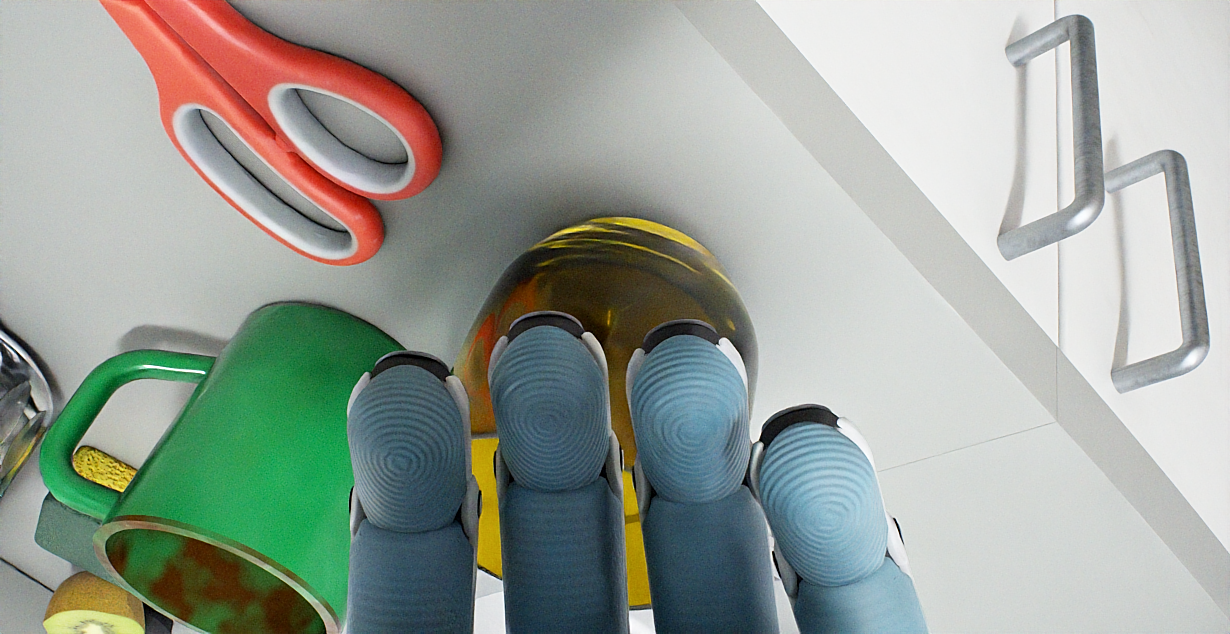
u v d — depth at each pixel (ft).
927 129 1.241
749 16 0.877
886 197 0.940
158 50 0.926
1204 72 2.499
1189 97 2.278
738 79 0.837
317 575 1.038
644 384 0.381
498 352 0.411
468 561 0.441
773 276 0.984
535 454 0.416
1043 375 1.044
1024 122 1.476
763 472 0.351
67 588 1.877
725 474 0.404
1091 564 1.185
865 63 1.184
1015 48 1.508
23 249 1.271
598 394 0.406
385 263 1.115
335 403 1.119
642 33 0.829
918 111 1.240
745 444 0.405
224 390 1.112
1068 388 1.077
